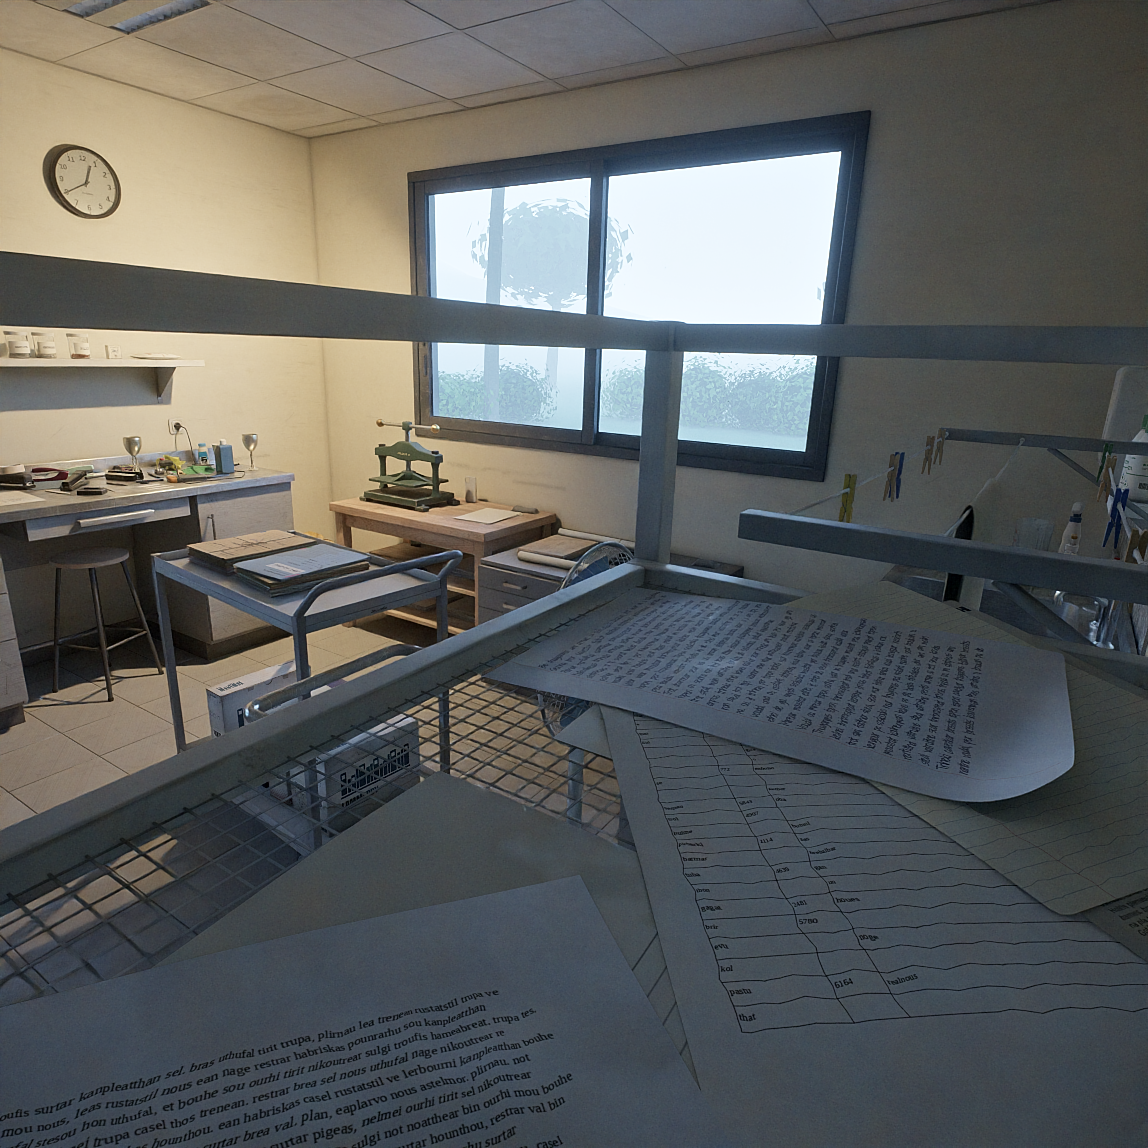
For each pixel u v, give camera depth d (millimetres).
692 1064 200
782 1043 206
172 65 3280
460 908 253
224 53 3124
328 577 2229
